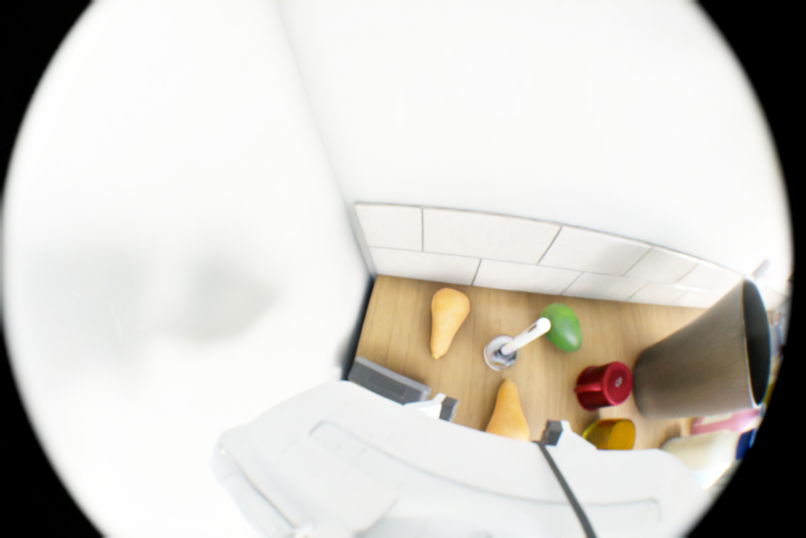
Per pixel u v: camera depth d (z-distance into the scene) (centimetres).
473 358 37.3
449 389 35.0
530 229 28.3
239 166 14.2
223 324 14.3
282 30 12.8
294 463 5.3
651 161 14.1
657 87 7.8
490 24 11.1
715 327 9.8
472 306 42.6
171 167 8.7
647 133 12.1
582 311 38.2
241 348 16.2
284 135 18.3
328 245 30.6
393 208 31.2
